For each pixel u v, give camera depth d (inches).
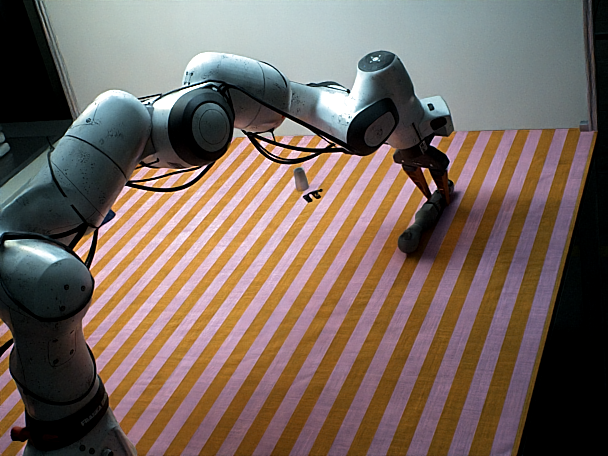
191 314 67.06
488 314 59.43
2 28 204.37
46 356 47.82
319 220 75.24
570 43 76.24
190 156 51.59
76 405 50.23
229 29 88.32
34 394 49.26
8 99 214.75
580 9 74.55
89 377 50.82
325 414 54.41
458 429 50.95
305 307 64.66
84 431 50.57
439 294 62.54
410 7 80.10
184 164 53.04
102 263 76.86
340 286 66.03
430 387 54.49
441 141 83.18
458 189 74.74
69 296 45.11
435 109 66.51
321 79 87.12
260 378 58.75
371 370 57.05
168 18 90.40
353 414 53.88
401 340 59.02
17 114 216.06
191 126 50.87
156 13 90.66
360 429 52.65
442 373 55.35
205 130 51.14
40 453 50.47
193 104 51.13
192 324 65.88
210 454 53.54
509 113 81.43
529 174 74.36
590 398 88.88
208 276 71.26
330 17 83.55
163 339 65.01
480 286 62.32
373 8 81.49
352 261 68.63
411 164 69.94
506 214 69.73
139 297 70.75
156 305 69.20
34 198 48.58
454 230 69.34
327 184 80.61
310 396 56.14
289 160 64.96
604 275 121.55
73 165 48.77
